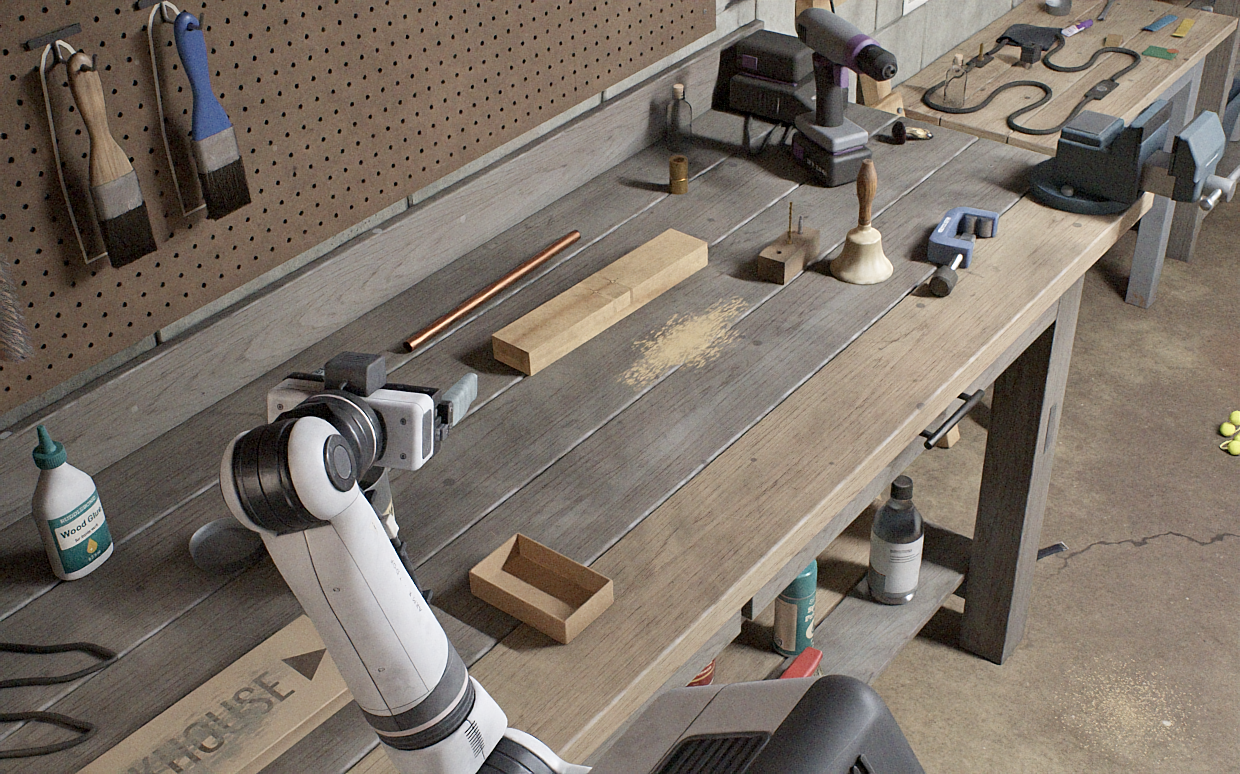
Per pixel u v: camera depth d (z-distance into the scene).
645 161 2.256
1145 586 2.764
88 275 1.562
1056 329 2.204
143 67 1.528
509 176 2.056
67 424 1.608
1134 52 3.013
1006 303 1.893
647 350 1.832
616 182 2.203
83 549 1.506
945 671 2.605
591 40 2.095
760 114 2.358
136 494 1.631
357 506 0.938
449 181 2.000
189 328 1.730
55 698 1.386
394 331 1.887
